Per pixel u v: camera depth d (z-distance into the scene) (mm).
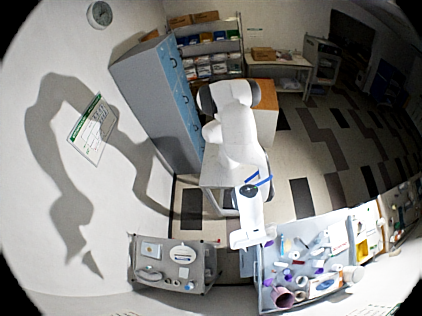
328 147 2212
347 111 2619
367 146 2054
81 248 525
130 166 1236
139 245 1004
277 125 2616
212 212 1959
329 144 2240
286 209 1823
